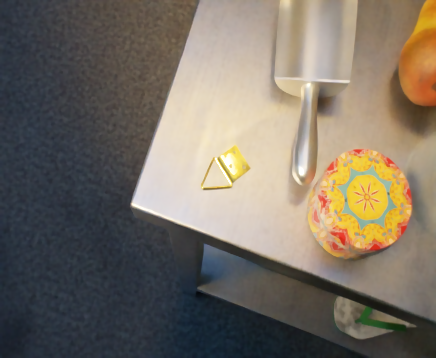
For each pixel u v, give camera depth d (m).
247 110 0.468
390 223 0.390
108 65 1.369
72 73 1.355
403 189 0.399
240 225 0.438
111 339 1.184
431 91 0.437
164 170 0.446
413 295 0.433
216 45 0.483
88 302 1.202
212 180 0.447
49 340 1.174
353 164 0.401
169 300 1.216
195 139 0.456
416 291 0.434
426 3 0.487
